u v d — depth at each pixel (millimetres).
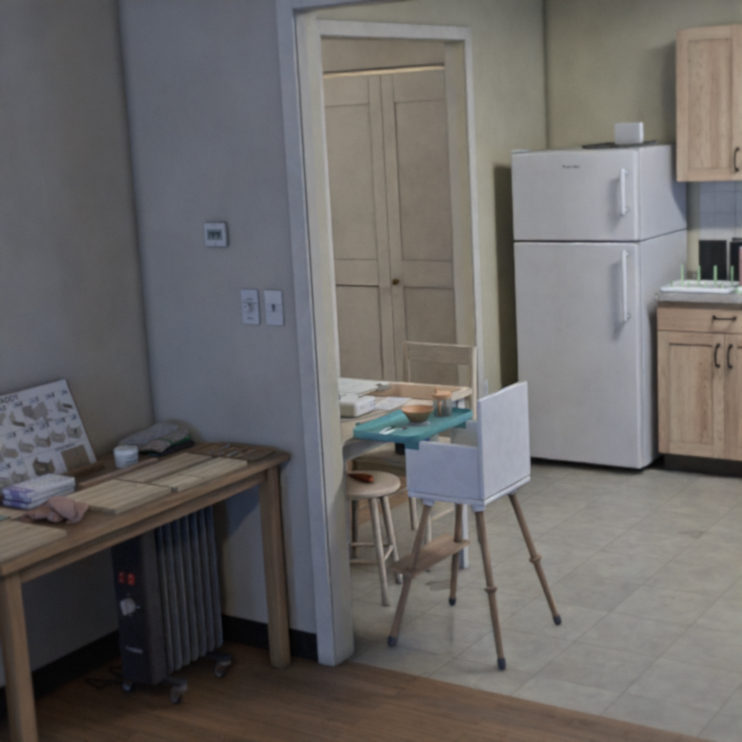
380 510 6169
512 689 4196
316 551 4389
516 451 4486
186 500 3938
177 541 4215
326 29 5400
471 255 6563
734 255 6451
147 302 4613
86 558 4466
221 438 4545
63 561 3595
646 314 6430
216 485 4051
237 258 4352
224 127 4276
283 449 4401
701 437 6387
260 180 4237
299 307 4232
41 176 4193
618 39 6860
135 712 4177
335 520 4394
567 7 6980
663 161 6490
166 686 4358
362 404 4813
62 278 4295
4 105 4050
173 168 4429
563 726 3927
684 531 5636
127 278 4545
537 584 5105
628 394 6440
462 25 6347
